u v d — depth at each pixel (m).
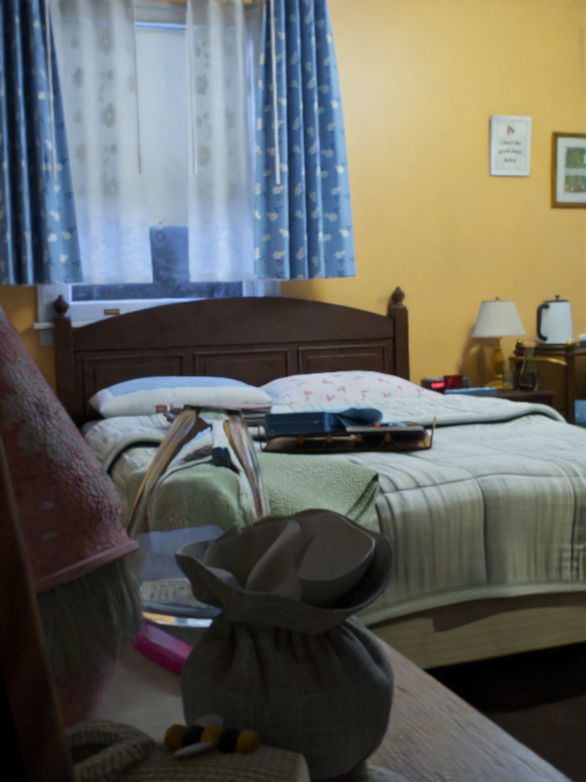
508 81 4.306
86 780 0.310
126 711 0.463
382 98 4.110
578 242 4.479
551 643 2.177
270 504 1.874
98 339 3.718
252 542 0.412
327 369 4.045
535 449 2.439
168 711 0.461
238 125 3.914
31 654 0.226
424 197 4.204
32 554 0.374
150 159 3.805
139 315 3.764
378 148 4.118
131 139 3.717
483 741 0.420
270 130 3.797
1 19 3.405
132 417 3.124
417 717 0.448
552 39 4.368
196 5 3.772
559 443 2.518
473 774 0.390
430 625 2.070
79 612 0.384
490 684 2.482
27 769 0.225
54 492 0.387
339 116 3.840
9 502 0.221
